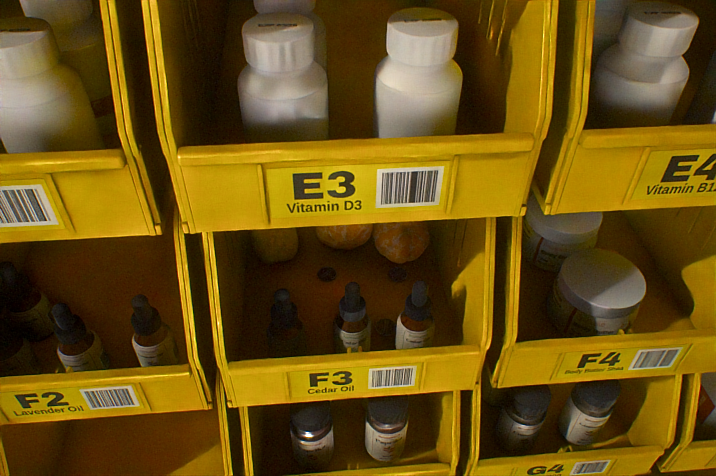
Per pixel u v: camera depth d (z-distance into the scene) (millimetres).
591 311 529
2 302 583
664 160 368
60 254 639
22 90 341
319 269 623
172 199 707
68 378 460
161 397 494
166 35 321
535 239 614
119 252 642
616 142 348
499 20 396
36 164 323
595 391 640
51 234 365
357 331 516
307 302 595
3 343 485
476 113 462
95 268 625
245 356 547
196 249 497
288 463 687
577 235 590
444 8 546
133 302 479
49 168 325
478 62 449
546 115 339
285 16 357
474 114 467
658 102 377
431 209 379
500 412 679
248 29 343
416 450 700
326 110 378
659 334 498
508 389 704
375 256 643
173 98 330
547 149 390
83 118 369
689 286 583
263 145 334
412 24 350
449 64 366
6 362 492
